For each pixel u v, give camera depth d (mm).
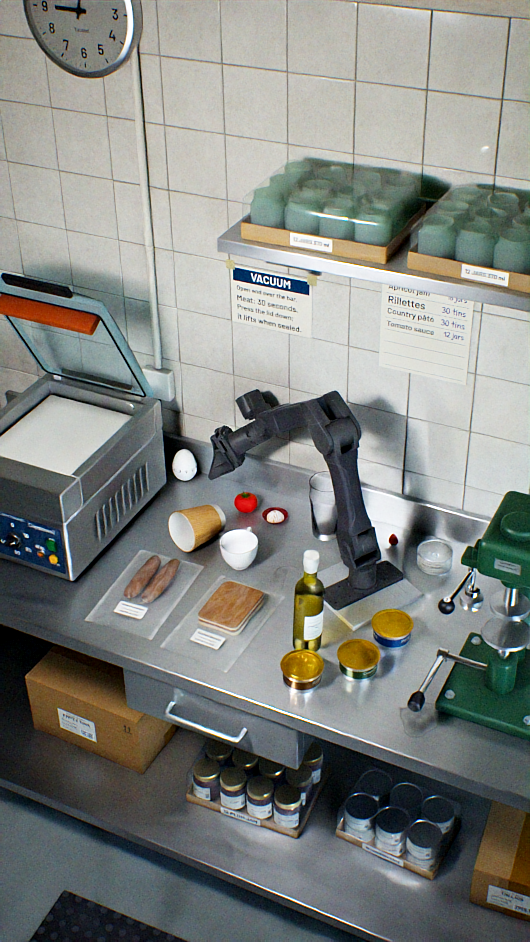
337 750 3213
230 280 2813
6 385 3351
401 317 2647
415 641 2608
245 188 2658
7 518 2749
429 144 2408
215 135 2622
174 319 2948
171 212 2783
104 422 2937
